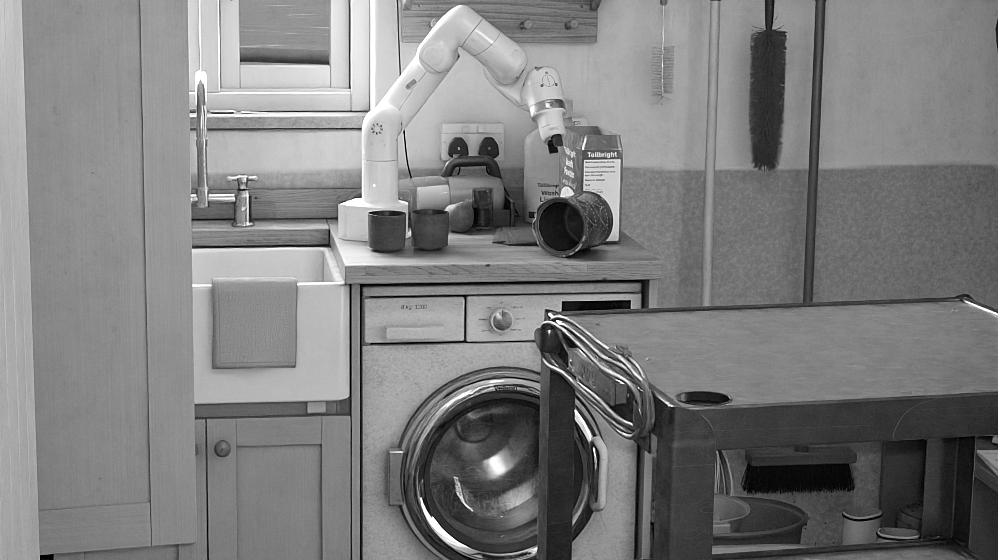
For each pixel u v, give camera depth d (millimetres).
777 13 4541
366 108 4522
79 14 2951
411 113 4249
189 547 3969
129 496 3113
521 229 4267
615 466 4117
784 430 2223
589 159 4121
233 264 4285
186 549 3969
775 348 2528
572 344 2584
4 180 1915
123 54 2981
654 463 4707
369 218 4017
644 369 2399
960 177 4688
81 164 2994
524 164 4414
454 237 4216
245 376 3899
